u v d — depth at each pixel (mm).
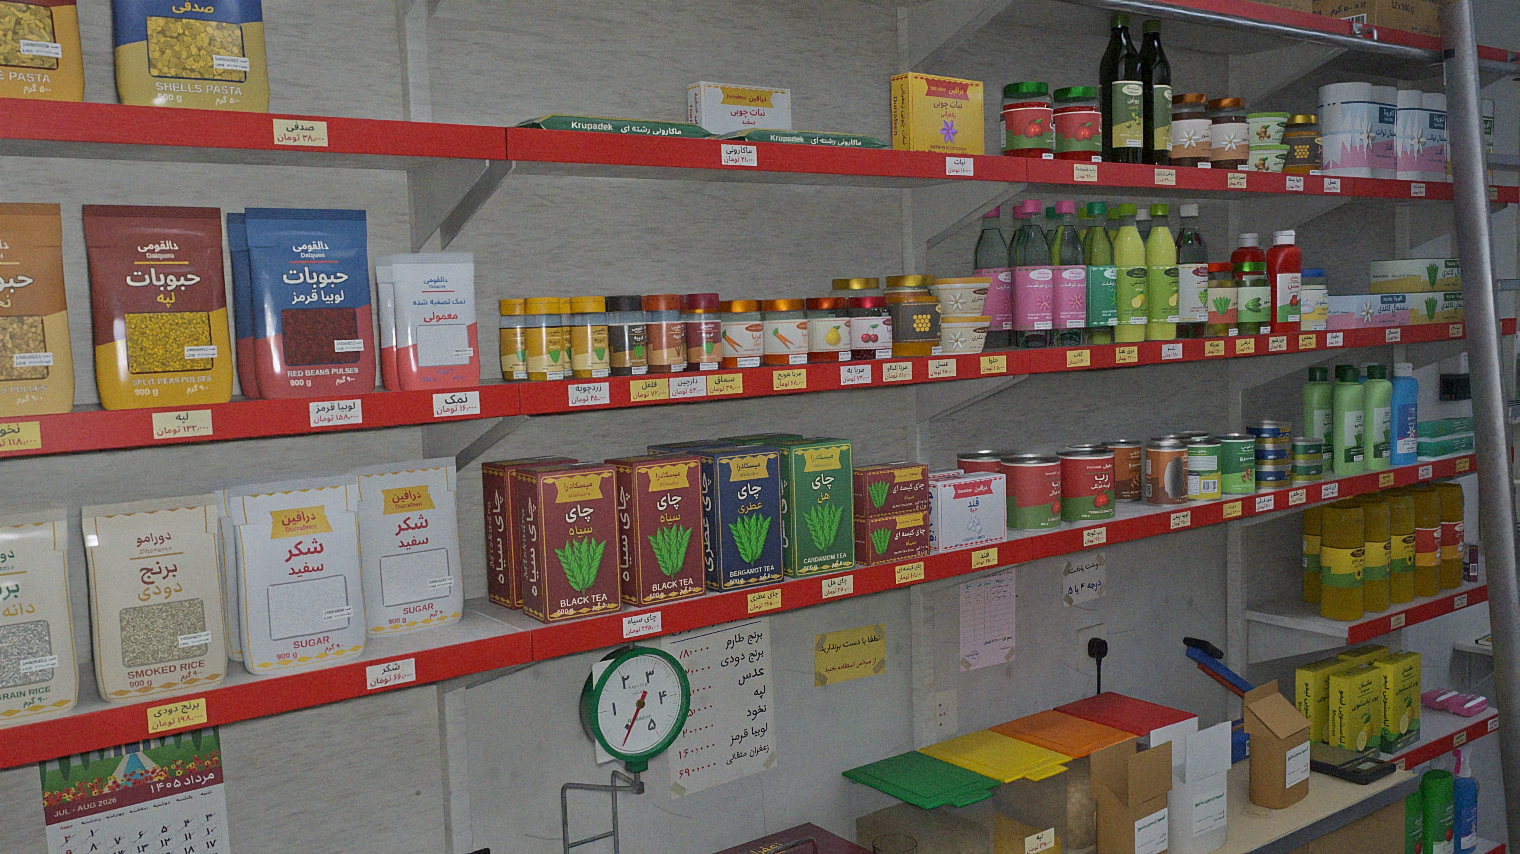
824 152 1823
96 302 1334
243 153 1501
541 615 1652
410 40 1720
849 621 2290
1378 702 2844
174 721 1362
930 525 2042
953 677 2449
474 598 1813
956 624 2446
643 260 1983
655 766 2070
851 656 2296
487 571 1781
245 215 1425
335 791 1750
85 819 1571
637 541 1711
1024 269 2143
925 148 1960
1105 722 2417
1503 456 2652
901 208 2279
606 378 1640
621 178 1953
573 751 1981
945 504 2032
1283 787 2434
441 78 1781
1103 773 2187
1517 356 3565
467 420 1653
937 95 1970
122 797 1594
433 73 1774
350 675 1469
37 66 1284
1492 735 3741
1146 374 2705
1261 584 2991
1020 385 2485
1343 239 3109
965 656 2463
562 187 1897
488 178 1624
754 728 2179
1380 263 2896
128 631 1357
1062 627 2623
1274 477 2565
